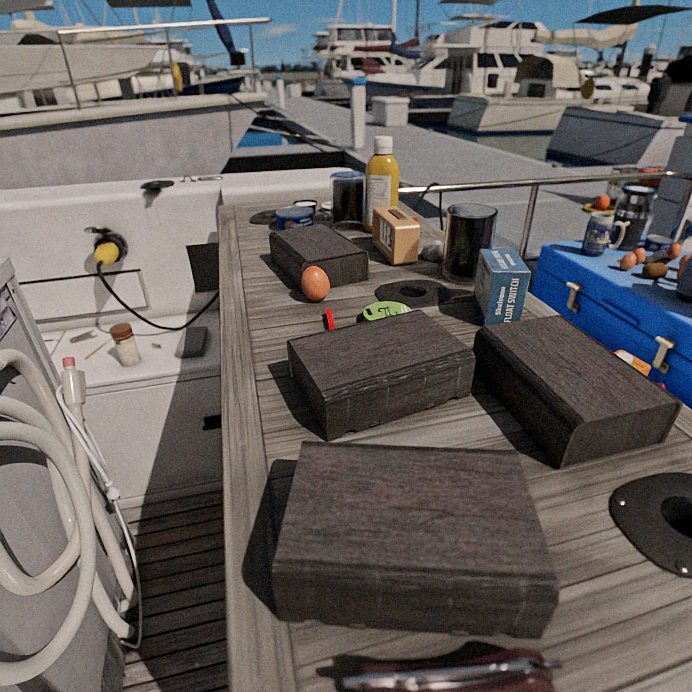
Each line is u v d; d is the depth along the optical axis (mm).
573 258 1484
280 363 547
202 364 1151
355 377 425
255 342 591
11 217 1136
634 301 1251
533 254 3120
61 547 753
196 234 1281
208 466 1335
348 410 420
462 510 296
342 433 432
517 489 310
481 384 505
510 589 253
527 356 450
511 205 4254
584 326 1469
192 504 1352
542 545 273
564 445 381
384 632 282
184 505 1349
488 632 275
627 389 402
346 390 412
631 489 371
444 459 335
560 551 328
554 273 1567
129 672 963
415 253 802
